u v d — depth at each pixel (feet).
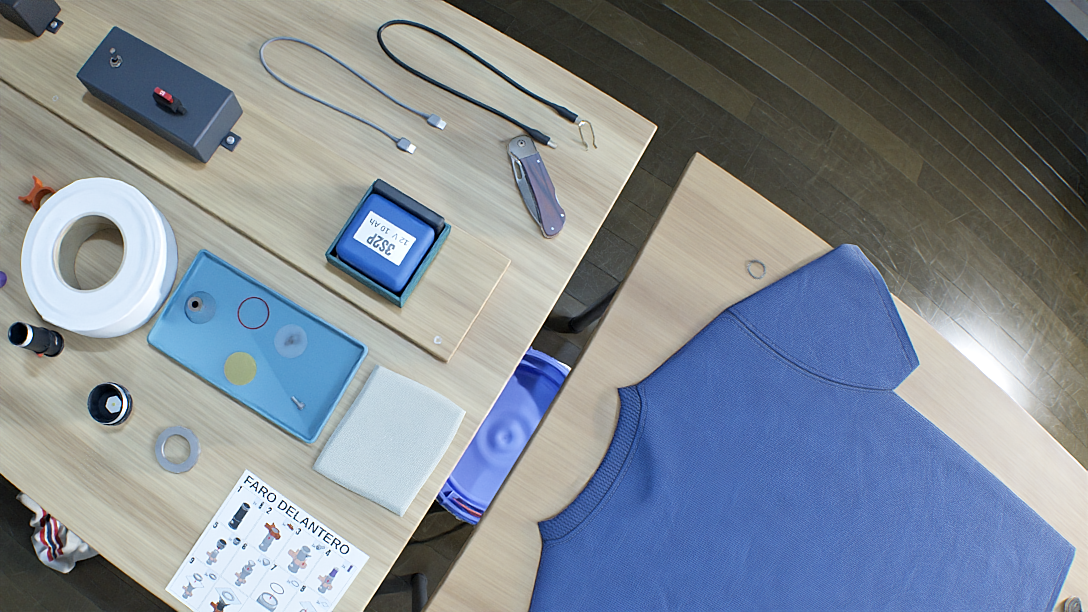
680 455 2.380
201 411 2.410
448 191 2.519
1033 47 5.412
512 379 4.142
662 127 5.193
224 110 2.372
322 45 2.598
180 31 2.609
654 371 2.428
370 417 2.394
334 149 2.540
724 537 2.341
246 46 2.598
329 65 2.587
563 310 4.995
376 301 2.424
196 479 2.378
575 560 2.332
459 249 2.450
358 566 2.340
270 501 2.368
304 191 2.477
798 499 2.358
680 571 2.325
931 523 2.339
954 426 2.407
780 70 5.280
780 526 2.345
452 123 2.555
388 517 2.365
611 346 2.446
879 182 5.156
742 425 2.394
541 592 2.318
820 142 5.195
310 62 2.588
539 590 2.320
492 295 2.469
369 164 2.532
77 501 2.363
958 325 4.996
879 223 5.107
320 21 2.613
